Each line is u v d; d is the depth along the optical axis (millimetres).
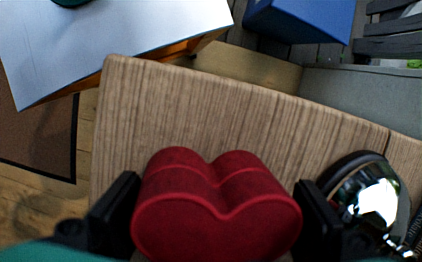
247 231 84
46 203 1065
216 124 125
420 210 164
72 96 955
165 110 120
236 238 84
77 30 268
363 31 946
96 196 128
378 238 99
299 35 753
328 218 71
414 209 165
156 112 120
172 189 80
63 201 1071
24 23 253
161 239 81
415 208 165
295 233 87
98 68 284
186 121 123
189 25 284
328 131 133
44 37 263
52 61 273
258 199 81
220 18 286
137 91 117
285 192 88
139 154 124
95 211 71
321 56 1028
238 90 122
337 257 59
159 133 123
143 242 81
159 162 107
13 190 1026
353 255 54
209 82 119
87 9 263
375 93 567
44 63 272
